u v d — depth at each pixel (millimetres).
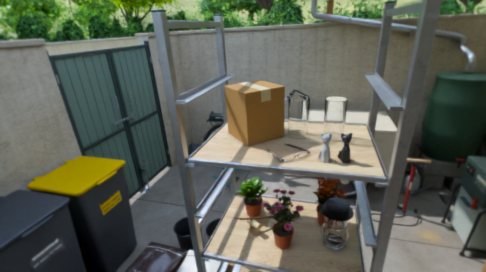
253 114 1104
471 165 2123
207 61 3764
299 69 3442
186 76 3955
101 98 2560
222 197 3068
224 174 1465
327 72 3358
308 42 3281
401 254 2189
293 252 1241
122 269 2203
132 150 3015
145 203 3042
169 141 3720
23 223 1458
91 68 2428
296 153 1059
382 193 2972
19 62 1833
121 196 2126
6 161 1797
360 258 1189
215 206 2919
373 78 1149
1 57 1730
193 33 3635
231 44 3568
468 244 2128
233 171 1640
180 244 2229
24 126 1891
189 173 1082
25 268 1447
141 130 3161
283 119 1194
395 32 2978
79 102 2332
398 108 735
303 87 3520
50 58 2049
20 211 1563
